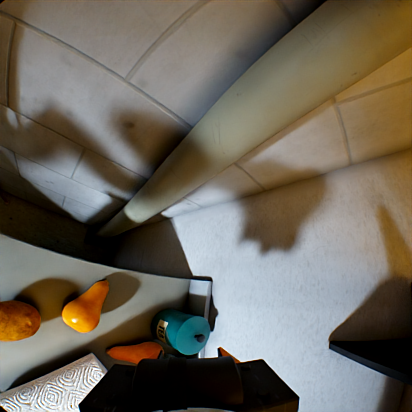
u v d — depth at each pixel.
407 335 0.128
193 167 0.264
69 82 0.196
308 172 0.372
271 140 0.302
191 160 0.254
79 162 0.407
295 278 0.317
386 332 0.156
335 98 0.197
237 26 0.133
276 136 0.292
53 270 0.247
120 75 0.198
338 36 0.077
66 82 0.194
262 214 0.442
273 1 0.097
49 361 0.167
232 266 0.434
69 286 0.260
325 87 0.121
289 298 0.305
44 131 0.293
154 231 0.783
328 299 0.254
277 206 0.422
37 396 0.082
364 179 0.293
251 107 0.161
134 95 0.233
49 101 0.223
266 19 0.119
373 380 0.120
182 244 0.607
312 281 0.291
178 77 0.205
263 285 0.356
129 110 0.261
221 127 0.196
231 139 0.203
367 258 0.238
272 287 0.340
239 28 0.135
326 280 0.274
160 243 0.706
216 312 0.398
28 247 0.224
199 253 0.533
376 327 0.172
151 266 0.681
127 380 0.061
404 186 0.227
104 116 0.271
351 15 0.058
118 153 0.371
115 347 0.261
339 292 0.247
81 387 0.128
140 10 0.113
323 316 0.244
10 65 0.132
